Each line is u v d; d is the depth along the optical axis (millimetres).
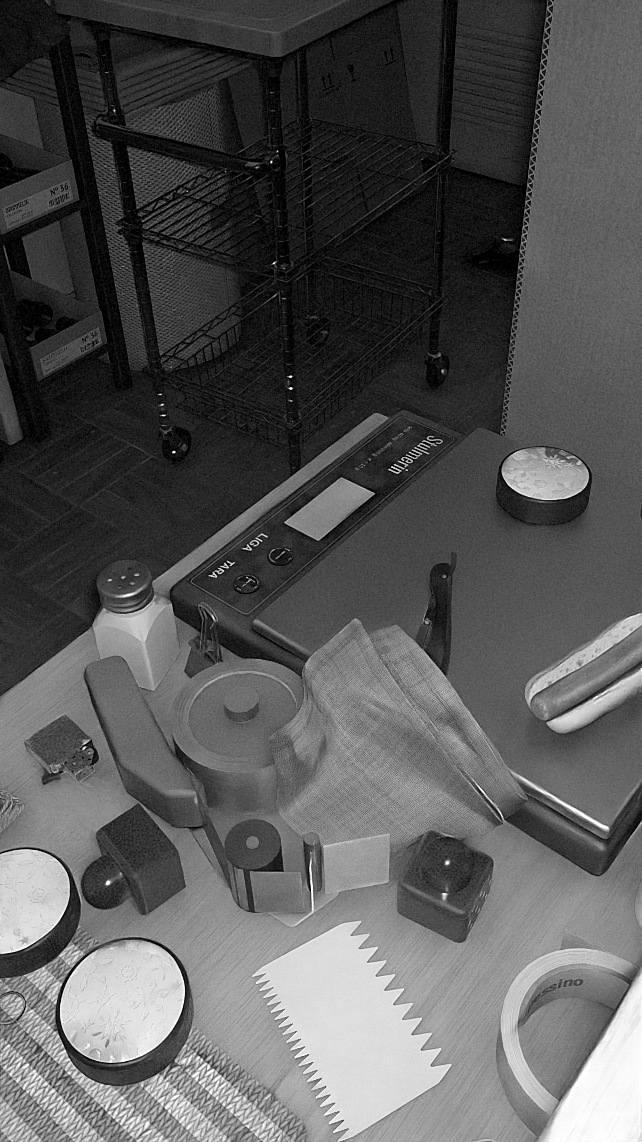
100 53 1680
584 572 812
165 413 2144
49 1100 590
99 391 2457
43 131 2232
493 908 671
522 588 800
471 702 720
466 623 775
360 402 2397
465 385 2437
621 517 858
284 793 703
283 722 720
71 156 2098
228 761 694
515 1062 567
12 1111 586
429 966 644
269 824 656
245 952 654
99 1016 597
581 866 675
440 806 722
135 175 2196
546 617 777
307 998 630
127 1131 577
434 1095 590
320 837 702
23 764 764
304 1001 629
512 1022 583
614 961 607
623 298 907
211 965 649
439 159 2057
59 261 2600
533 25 2914
